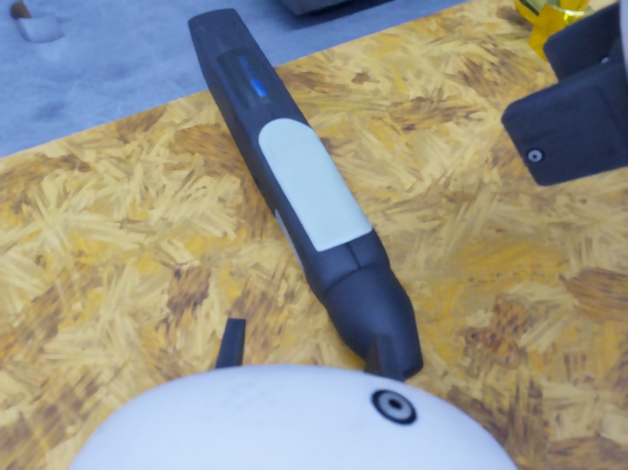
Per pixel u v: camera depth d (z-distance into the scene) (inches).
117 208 7.89
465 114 9.07
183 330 6.53
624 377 5.98
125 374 6.18
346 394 2.45
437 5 11.57
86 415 5.88
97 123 9.27
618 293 6.69
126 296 6.88
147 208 7.87
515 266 7.00
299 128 7.08
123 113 9.43
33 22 10.64
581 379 5.98
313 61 10.24
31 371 6.24
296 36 10.92
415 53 10.31
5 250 7.43
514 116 3.61
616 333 6.33
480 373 6.06
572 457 5.45
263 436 2.14
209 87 9.19
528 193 7.84
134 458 2.17
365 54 10.34
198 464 2.04
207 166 8.42
